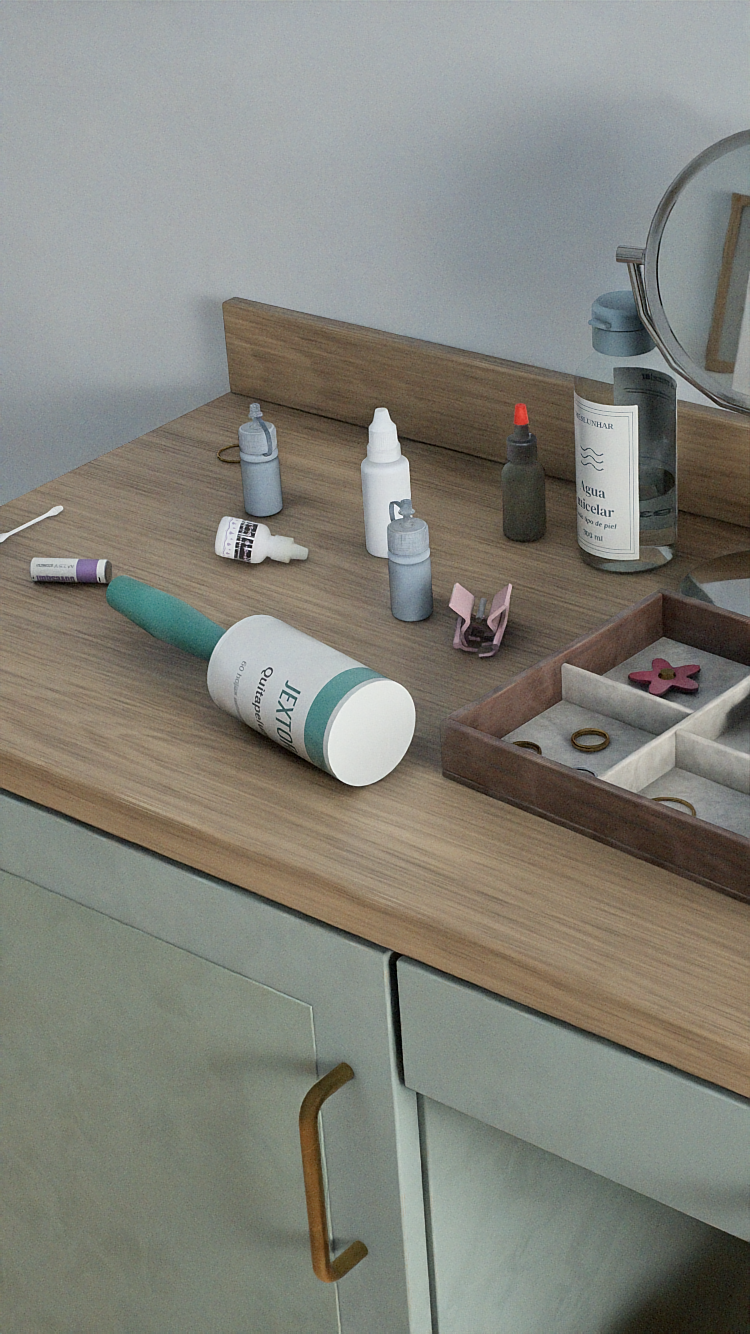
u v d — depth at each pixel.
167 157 1.747
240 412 1.748
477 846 1.235
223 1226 1.409
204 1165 1.395
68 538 1.582
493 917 1.179
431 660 1.409
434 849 1.235
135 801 1.295
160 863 1.305
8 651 1.450
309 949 1.254
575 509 1.574
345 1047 1.269
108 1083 1.424
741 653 1.367
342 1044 1.269
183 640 1.381
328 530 1.569
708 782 1.263
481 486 1.614
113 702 1.388
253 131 1.684
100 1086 1.430
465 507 1.587
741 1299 1.670
